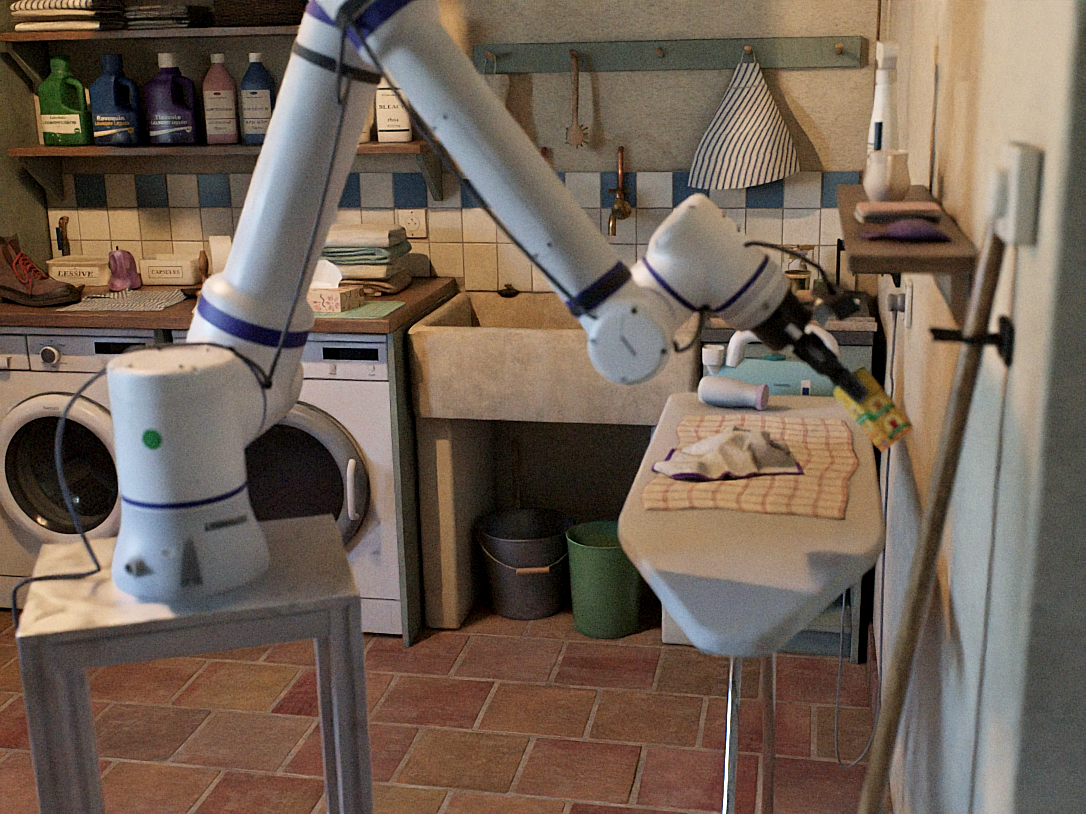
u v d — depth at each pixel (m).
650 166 3.673
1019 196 1.140
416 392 3.401
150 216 3.999
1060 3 1.076
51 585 1.678
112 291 3.753
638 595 3.563
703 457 2.106
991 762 1.314
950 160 1.872
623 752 2.969
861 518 1.875
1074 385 1.107
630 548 1.800
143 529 1.634
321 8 1.648
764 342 1.715
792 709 3.145
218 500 1.643
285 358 1.793
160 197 3.975
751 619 1.550
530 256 1.544
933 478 1.328
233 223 3.952
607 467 3.931
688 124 3.623
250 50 3.812
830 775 2.858
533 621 3.665
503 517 3.818
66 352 3.529
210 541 1.640
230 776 2.906
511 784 2.851
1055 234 1.082
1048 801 1.209
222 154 3.664
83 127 3.816
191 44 3.842
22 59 3.800
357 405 3.407
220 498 1.645
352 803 1.700
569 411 3.332
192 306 3.496
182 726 3.127
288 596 1.627
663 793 2.800
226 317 1.748
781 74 3.540
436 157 3.725
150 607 1.603
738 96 3.509
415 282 3.793
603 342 1.551
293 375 1.835
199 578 1.653
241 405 1.682
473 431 3.699
